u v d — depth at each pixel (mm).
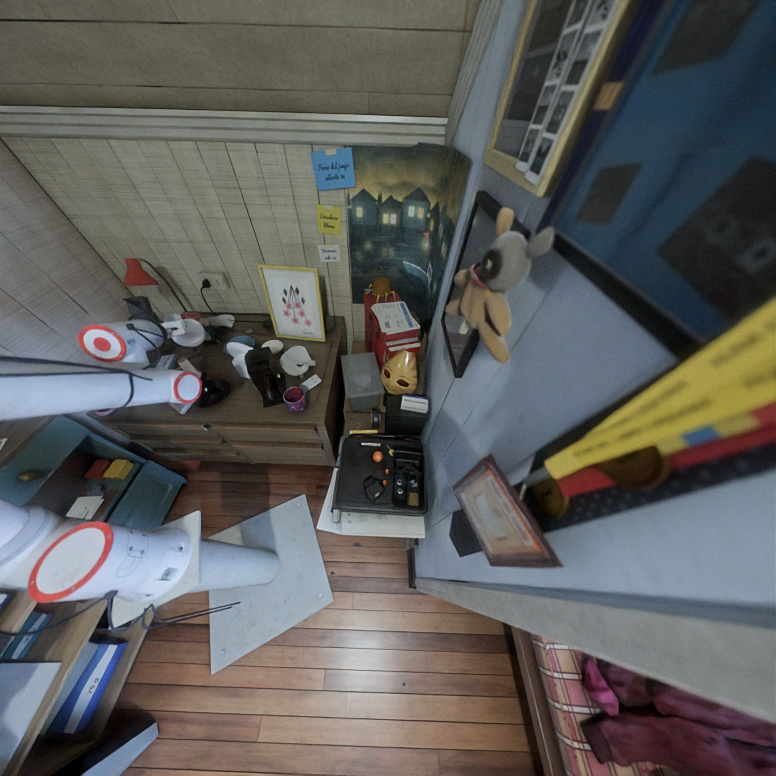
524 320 346
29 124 765
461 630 1057
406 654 1007
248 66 626
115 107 747
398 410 890
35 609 827
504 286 302
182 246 1070
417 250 1019
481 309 353
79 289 1040
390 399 921
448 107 716
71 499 1018
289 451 1088
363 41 569
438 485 760
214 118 743
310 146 806
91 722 836
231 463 1507
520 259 276
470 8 509
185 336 781
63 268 983
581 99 237
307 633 1038
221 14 528
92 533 424
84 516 970
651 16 172
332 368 1035
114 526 444
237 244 1058
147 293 1260
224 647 997
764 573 128
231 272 1159
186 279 1193
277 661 985
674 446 138
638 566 189
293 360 1027
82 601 829
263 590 1115
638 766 612
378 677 965
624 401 179
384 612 1087
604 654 212
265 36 565
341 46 580
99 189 911
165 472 1249
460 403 592
